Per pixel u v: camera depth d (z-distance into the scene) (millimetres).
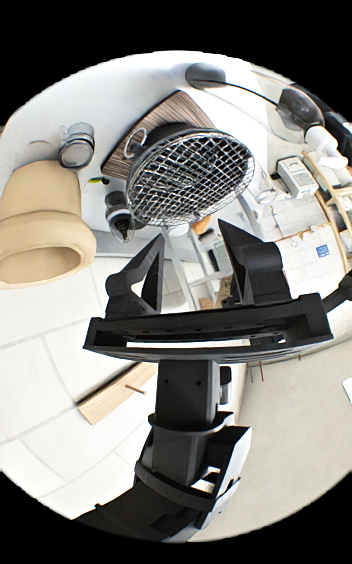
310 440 441
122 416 338
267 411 1074
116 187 292
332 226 1057
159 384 64
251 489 293
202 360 63
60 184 137
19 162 70
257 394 1406
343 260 1069
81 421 237
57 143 94
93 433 242
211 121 138
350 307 1092
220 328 67
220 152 196
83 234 160
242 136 187
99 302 417
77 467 138
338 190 643
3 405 92
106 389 320
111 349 65
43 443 120
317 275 1356
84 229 162
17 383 151
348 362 836
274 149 822
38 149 78
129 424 341
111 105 71
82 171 193
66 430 191
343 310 1170
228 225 100
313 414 672
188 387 59
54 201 130
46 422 163
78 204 190
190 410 53
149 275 130
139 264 104
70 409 231
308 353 1530
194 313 73
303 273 1463
